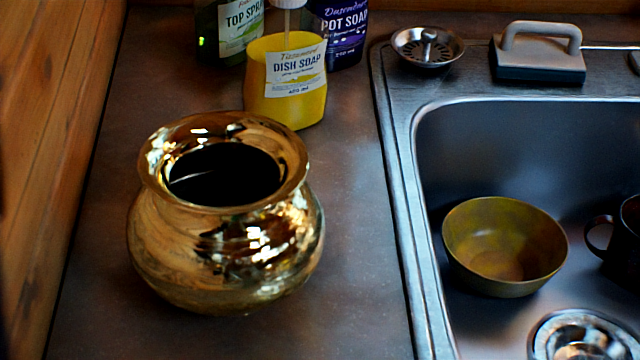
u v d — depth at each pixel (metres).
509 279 0.975
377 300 0.714
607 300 0.968
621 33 1.063
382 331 0.690
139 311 0.693
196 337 0.676
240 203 0.752
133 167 0.826
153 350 0.664
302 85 0.843
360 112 0.912
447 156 0.977
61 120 0.716
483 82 0.959
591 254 1.020
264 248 0.625
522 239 1.009
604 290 0.979
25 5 0.607
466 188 1.012
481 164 0.993
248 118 0.678
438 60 0.972
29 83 0.618
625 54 1.019
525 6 1.086
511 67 0.957
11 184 0.575
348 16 0.922
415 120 0.901
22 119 0.601
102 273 0.722
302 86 0.844
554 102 0.947
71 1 0.750
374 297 0.717
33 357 0.633
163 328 0.681
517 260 0.999
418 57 0.976
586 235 0.974
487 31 1.051
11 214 0.576
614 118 0.965
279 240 0.631
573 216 1.042
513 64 0.953
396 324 0.696
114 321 0.684
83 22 0.800
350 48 0.952
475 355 0.899
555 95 0.948
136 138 0.860
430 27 1.003
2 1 0.553
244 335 0.680
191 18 1.039
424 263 0.744
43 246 0.660
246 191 0.750
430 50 0.978
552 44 0.988
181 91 0.924
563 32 0.953
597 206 1.039
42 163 0.655
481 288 0.929
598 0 1.086
